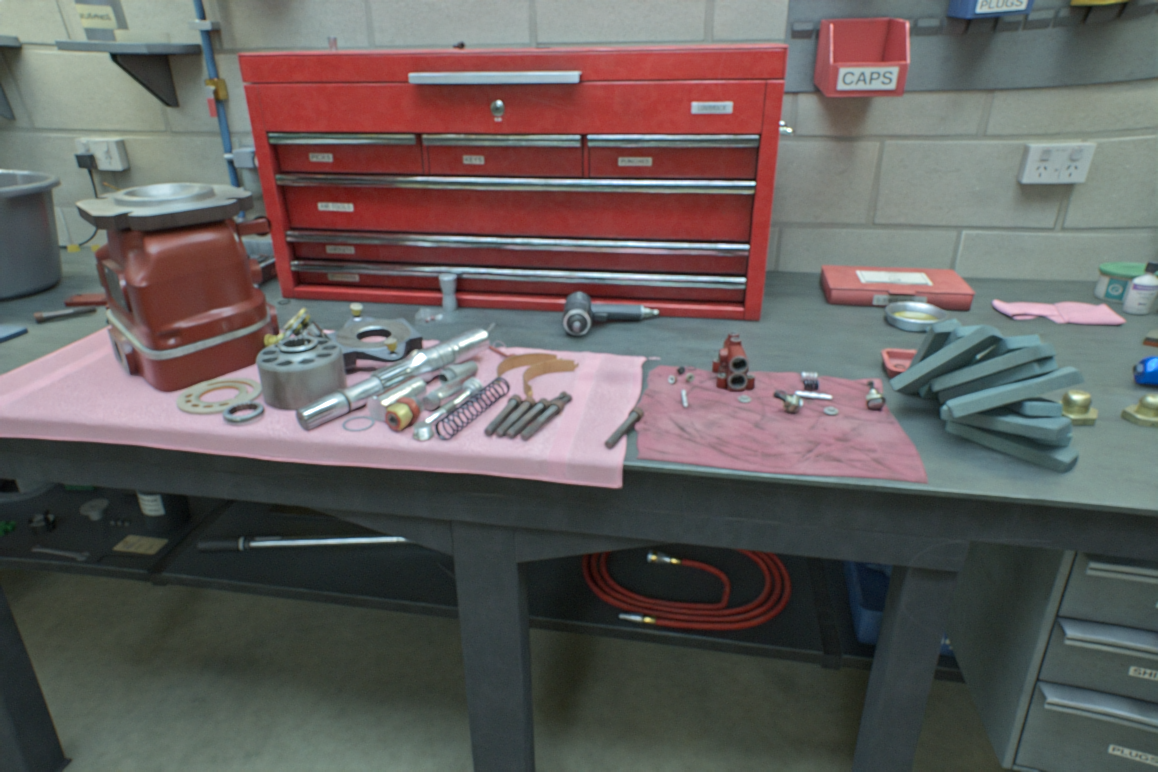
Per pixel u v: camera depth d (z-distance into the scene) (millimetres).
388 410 1061
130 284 1148
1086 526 917
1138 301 1455
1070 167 1599
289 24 1813
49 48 1956
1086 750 1087
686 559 1886
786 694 1751
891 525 966
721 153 1389
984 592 1210
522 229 1520
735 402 1142
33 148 2082
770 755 1604
